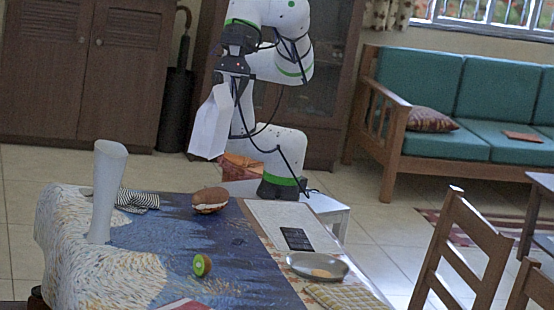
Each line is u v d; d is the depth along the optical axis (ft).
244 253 9.667
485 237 10.232
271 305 8.665
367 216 19.102
